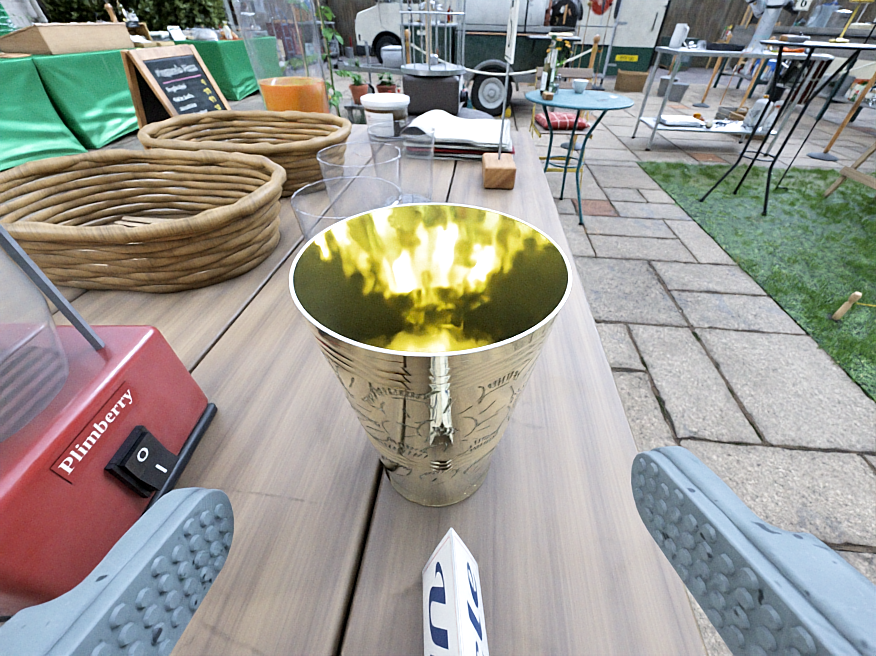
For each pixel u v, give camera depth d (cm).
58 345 16.0
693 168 342.6
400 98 68.1
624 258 210.4
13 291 30.9
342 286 14.7
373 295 16.4
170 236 26.6
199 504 7.5
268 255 36.1
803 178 327.2
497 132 64.4
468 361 8.9
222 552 8.1
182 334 27.3
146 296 30.8
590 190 292.8
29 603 12.3
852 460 114.9
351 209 45.3
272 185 32.1
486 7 456.8
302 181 47.2
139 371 16.3
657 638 14.4
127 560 6.1
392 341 18.4
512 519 17.7
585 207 266.1
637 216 255.7
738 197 287.5
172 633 6.6
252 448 20.3
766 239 232.0
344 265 14.5
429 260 16.8
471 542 16.9
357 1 1109.9
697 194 290.6
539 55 473.5
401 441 12.6
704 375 141.5
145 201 41.4
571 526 17.5
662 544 7.8
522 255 14.7
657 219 253.2
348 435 21.0
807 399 133.4
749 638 5.6
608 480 19.3
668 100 642.9
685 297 181.5
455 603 11.4
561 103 194.9
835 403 132.2
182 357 25.5
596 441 21.0
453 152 62.4
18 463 11.9
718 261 209.8
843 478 110.3
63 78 323.4
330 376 24.4
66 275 29.6
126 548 6.4
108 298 30.5
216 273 31.4
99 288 31.1
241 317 28.9
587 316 29.9
